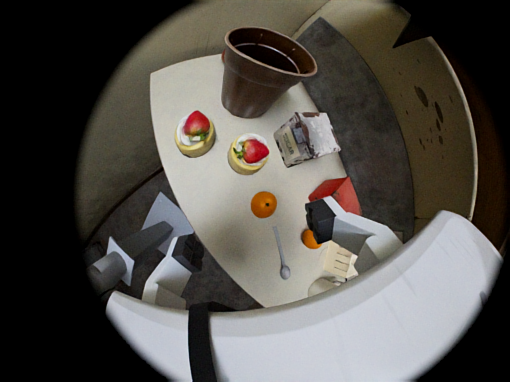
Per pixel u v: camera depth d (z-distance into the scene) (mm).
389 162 290
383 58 139
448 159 153
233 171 235
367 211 431
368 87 216
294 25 170
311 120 219
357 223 50
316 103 356
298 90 329
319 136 227
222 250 218
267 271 267
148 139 326
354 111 288
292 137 235
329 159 384
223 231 222
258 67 105
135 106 136
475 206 97
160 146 149
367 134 300
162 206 680
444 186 186
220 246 216
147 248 315
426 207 254
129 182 404
